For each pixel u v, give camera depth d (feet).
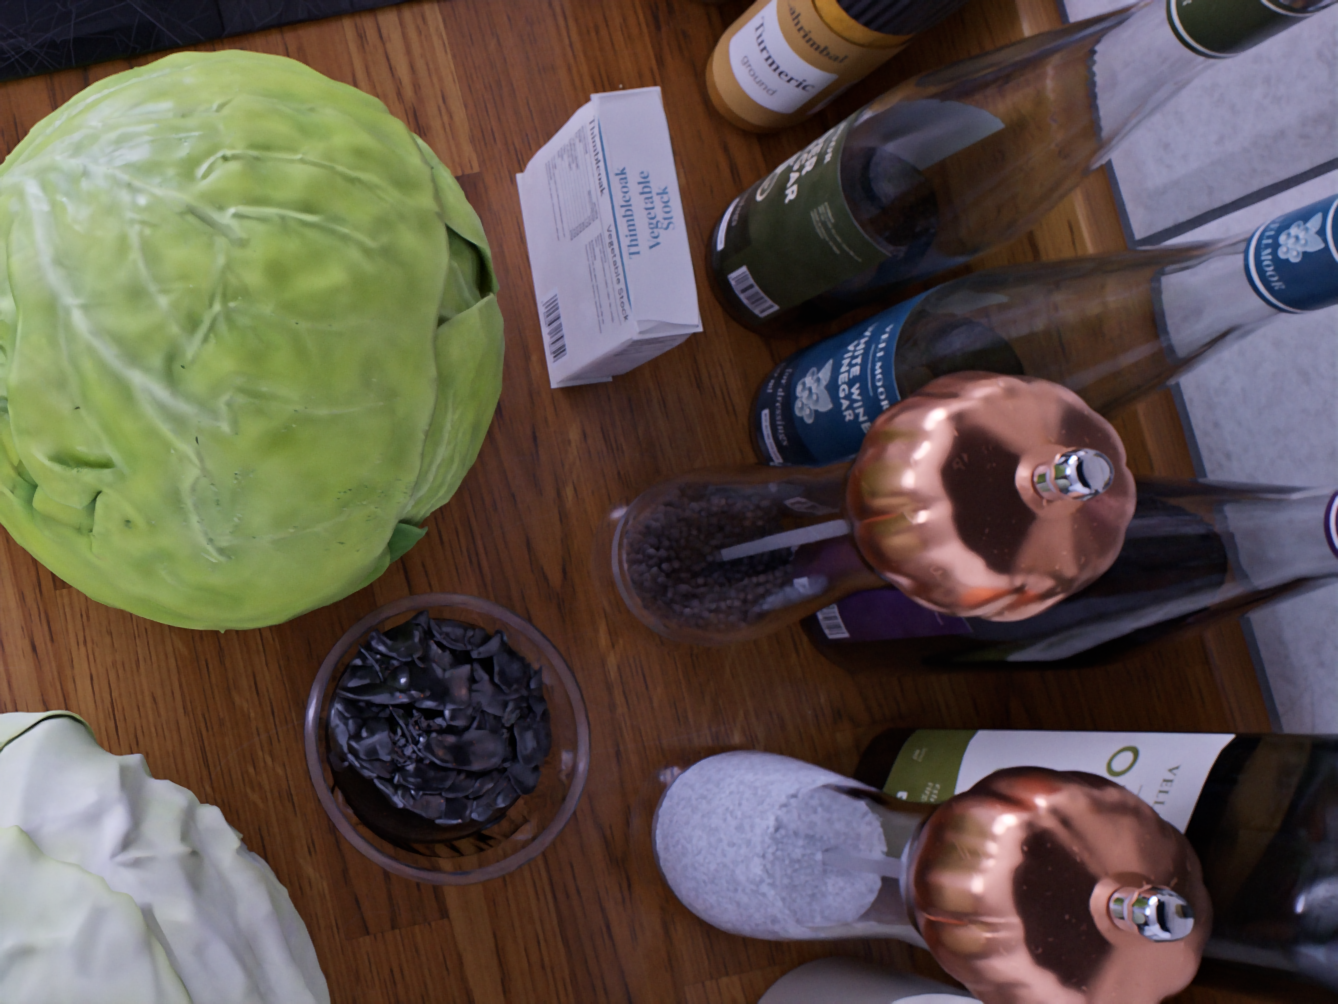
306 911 1.656
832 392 1.531
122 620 1.691
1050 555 1.091
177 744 1.676
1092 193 1.415
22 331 1.217
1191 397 1.368
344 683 1.558
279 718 1.680
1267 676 1.351
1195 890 1.067
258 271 1.154
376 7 1.766
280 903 1.347
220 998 1.228
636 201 1.511
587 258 1.582
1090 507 1.088
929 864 1.129
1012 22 1.451
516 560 1.702
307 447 1.172
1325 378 1.226
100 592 1.353
